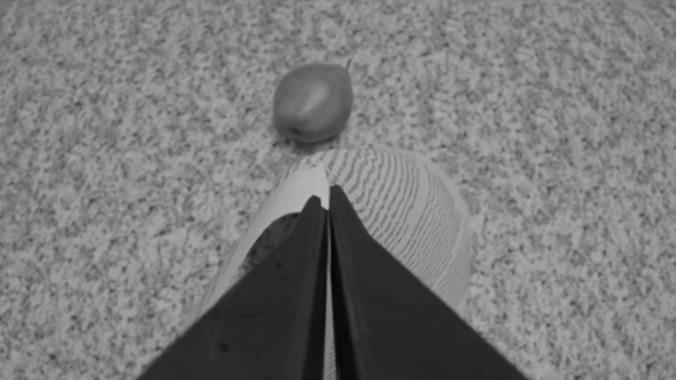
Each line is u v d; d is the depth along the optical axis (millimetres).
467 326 52
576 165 342
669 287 304
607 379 279
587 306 298
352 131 348
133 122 347
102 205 319
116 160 334
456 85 368
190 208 320
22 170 329
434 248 211
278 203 99
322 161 118
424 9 401
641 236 320
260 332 51
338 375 77
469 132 351
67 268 300
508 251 313
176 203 321
